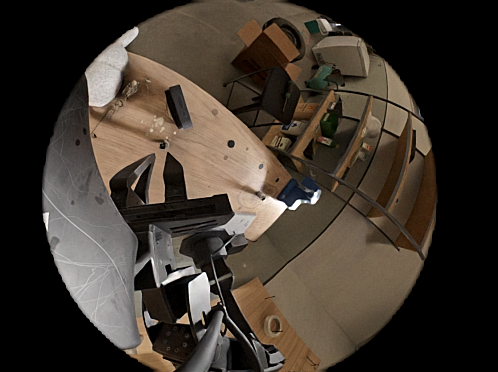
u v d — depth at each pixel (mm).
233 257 625
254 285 465
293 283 642
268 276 612
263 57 380
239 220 369
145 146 124
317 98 980
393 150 305
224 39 328
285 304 429
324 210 783
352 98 584
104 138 73
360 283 335
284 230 1021
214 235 334
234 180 267
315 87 805
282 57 441
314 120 661
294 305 435
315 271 664
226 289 227
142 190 88
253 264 657
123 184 54
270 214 522
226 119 166
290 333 220
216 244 316
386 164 380
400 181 173
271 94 364
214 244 311
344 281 447
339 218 666
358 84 450
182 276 61
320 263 662
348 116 665
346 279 442
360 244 469
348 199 640
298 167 952
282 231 1034
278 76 309
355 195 597
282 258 909
